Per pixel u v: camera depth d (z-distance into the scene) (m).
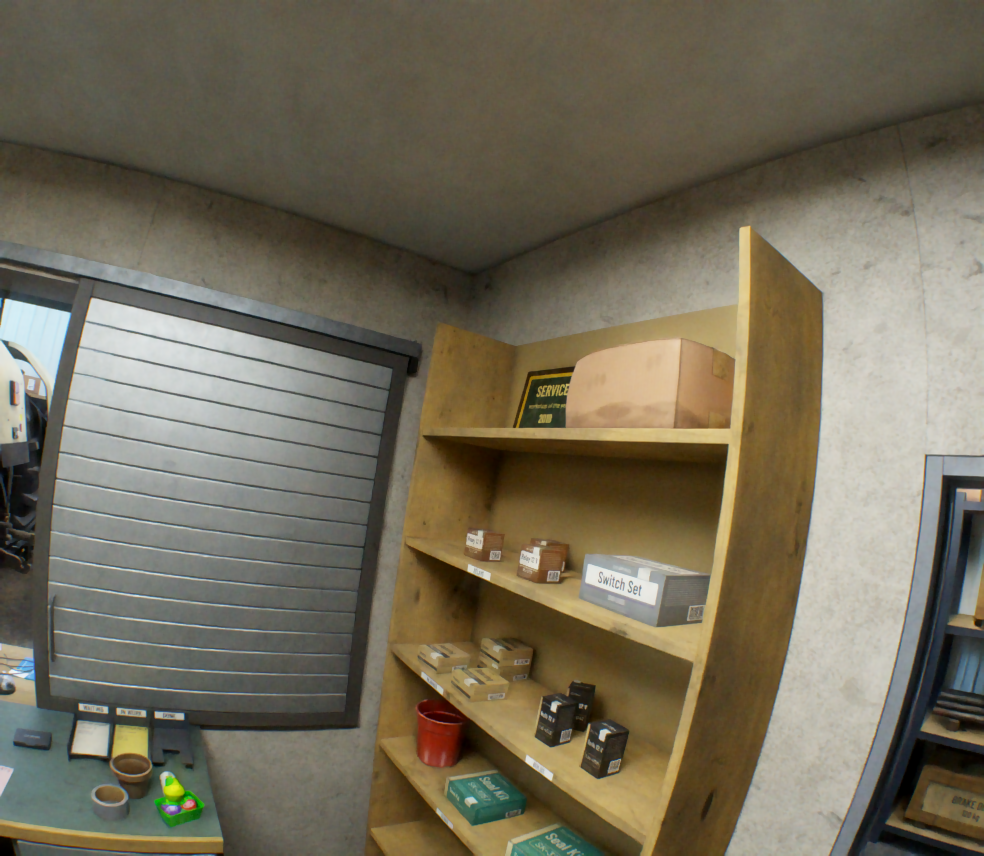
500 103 0.988
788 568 0.774
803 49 0.647
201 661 1.436
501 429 1.170
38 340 6.102
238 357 1.527
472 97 0.978
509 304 1.773
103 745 1.071
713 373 0.858
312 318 1.640
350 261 1.757
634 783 0.801
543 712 0.966
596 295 1.411
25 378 5.639
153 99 0.979
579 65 0.836
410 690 1.468
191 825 0.931
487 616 1.535
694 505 1.026
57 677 1.165
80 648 1.220
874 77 0.641
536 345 1.581
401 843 1.322
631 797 0.752
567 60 0.828
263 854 1.503
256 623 1.544
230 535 1.510
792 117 0.824
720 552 0.669
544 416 1.386
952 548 2.208
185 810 0.942
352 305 1.765
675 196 1.215
